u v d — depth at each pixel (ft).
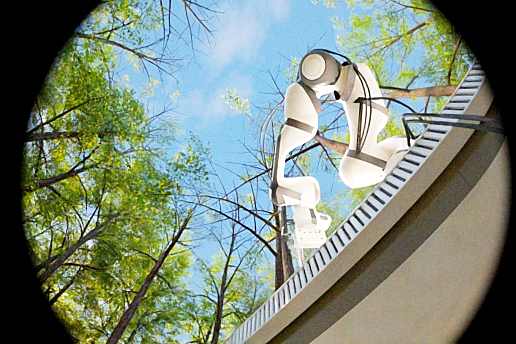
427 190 0.849
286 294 1.047
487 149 0.726
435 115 0.673
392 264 0.883
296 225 2.552
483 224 0.968
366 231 0.867
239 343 1.112
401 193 0.816
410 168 0.831
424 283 1.076
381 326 1.173
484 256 1.034
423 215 0.812
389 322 1.164
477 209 0.941
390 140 2.001
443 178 0.807
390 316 1.148
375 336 1.201
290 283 1.079
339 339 1.201
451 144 0.754
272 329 1.042
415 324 1.180
